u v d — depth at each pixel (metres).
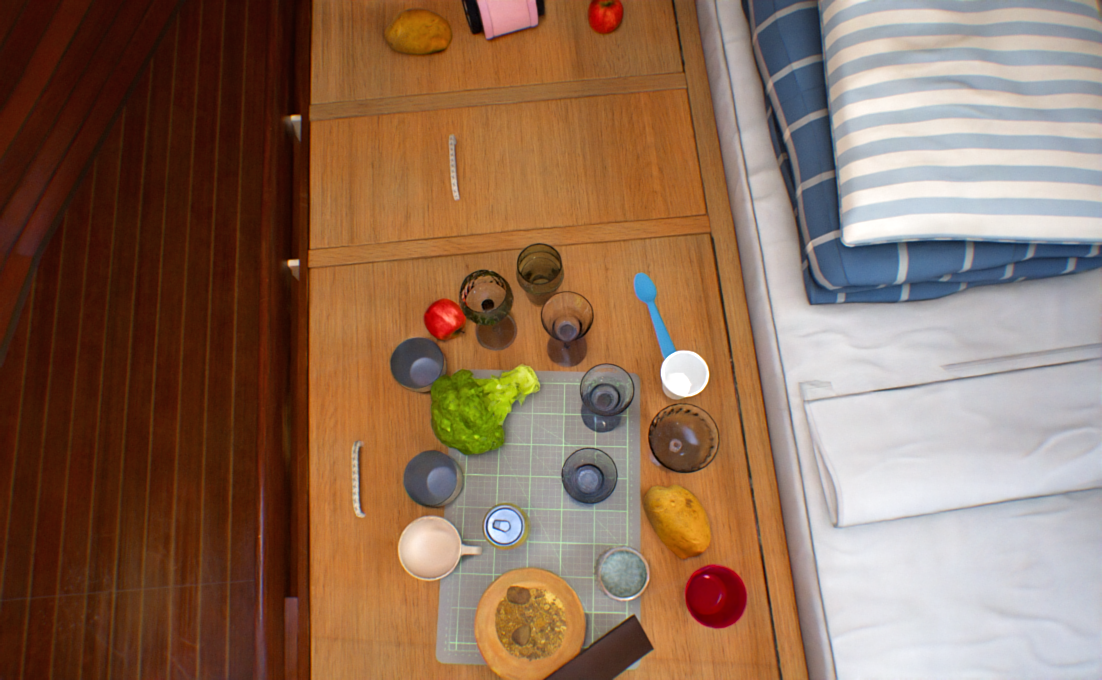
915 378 1.060
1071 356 1.065
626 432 1.166
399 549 1.062
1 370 1.695
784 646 1.078
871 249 0.966
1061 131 0.897
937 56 0.917
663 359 1.201
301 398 1.194
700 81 1.341
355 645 1.089
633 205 1.277
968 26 0.934
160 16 1.927
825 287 1.015
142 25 1.899
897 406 1.044
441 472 1.154
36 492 1.616
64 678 1.510
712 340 1.208
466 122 1.327
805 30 1.046
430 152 1.312
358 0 1.405
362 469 1.161
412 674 1.077
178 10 1.959
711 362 1.198
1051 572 0.983
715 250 1.251
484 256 1.255
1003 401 1.040
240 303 1.729
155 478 1.620
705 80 1.342
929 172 0.888
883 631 0.967
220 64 1.912
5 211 1.720
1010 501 1.009
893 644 0.962
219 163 1.832
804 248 1.035
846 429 1.031
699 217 1.268
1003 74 0.915
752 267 1.156
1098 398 1.034
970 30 0.931
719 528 1.126
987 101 0.901
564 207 1.278
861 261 0.968
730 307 1.223
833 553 1.003
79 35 1.810
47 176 1.772
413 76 1.355
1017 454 0.985
